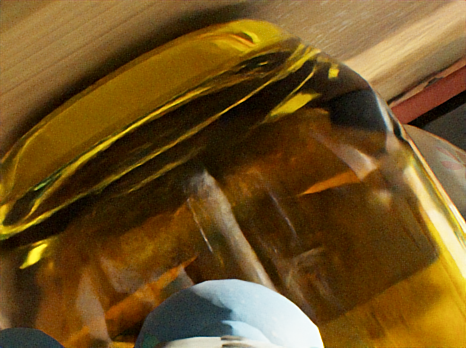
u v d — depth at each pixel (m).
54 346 0.140
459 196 0.274
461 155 0.292
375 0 0.246
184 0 0.159
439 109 0.521
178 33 0.176
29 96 0.163
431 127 0.428
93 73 0.171
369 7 0.250
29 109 0.170
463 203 0.273
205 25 0.181
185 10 0.164
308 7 0.212
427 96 0.528
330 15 0.233
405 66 0.423
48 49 0.145
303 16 0.218
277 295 0.092
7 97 0.157
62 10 0.133
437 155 0.285
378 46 0.324
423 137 0.294
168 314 0.091
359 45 0.300
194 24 0.176
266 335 0.087
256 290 0.092
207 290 0.091
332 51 0.284
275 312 0.089
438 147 0.290
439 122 0.428
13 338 0.139
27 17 0.131
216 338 0.081
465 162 0.289
